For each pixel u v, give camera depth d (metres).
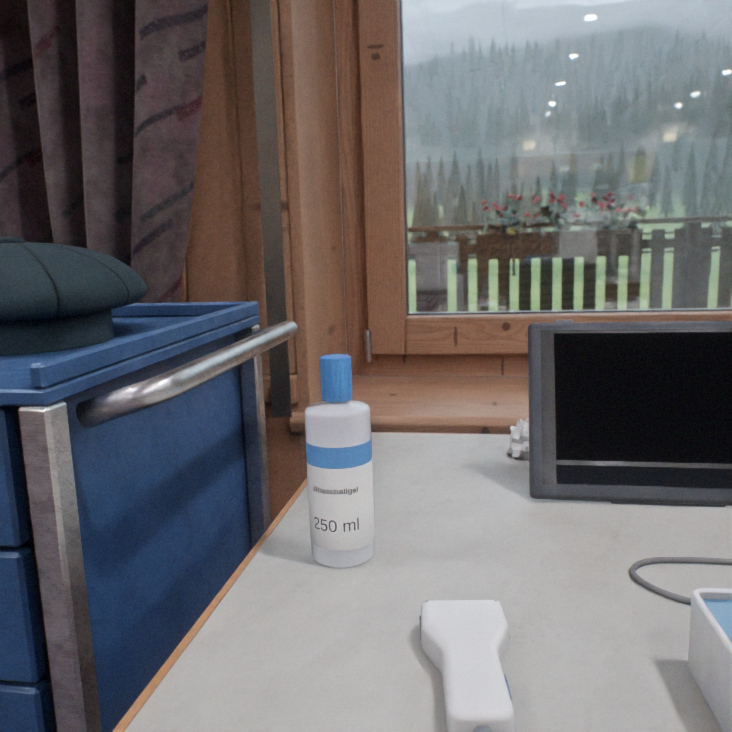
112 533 0.620
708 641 0.379
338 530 0.553
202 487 0.811
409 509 0.676
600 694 0.398
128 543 0.647
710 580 0.521
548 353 0.706
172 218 1.025
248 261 1.124
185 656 0.448
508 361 1.378
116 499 0.627
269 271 1.077
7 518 0.516
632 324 0.697
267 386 1.147
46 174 0.973
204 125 1.097
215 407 0.849
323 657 0.442
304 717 0.387
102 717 0.604
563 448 0.684
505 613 0.486
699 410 0.669
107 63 0.939
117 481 0.628
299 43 1.086
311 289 1.156
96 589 0.595
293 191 1.090
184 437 0.764
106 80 0.941
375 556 0.579
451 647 0.409
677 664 0.423
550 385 0.699
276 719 0.386
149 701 0.405
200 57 1.002
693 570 0.537
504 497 0.698
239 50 1.067
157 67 0.929
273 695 0.407
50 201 0.980
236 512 0.918
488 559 0.567
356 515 0.554
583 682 0.409
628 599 0.498
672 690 0.399
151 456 0.691
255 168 1.095
